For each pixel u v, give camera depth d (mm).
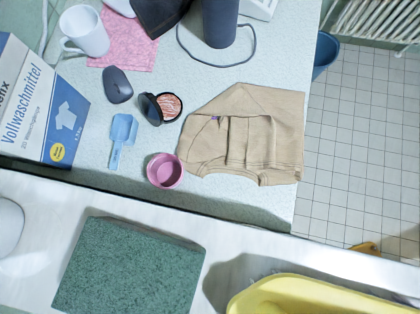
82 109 473
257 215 431
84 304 148
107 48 504
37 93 359
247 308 142
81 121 476
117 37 538
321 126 1419
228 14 435
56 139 413
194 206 439
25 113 343
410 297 172
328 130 1410
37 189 201
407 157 1353
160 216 192
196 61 518
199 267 151
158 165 447
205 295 176
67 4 572
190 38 535
